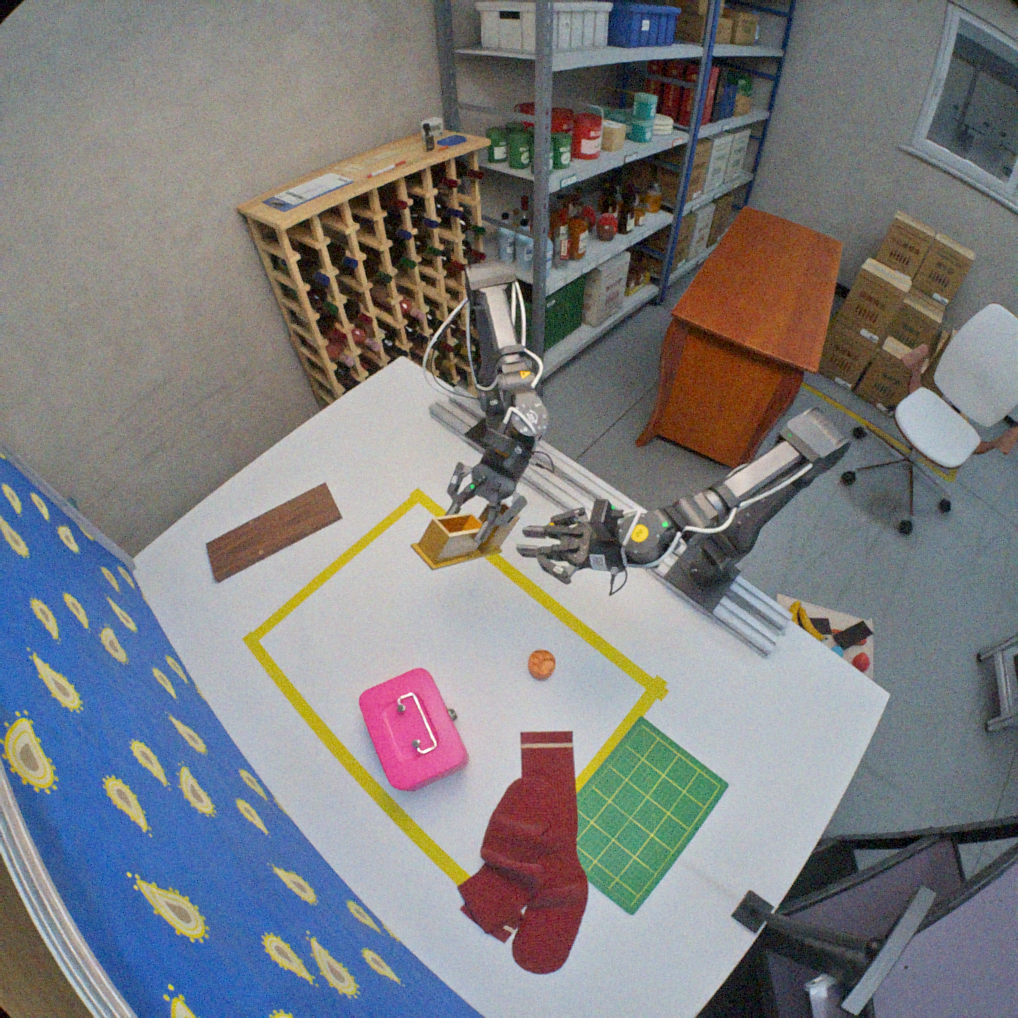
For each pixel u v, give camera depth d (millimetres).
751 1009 968
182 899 364
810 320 1679
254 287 1526
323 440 1305
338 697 938
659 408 2118
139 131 930
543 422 774
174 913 335
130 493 1561
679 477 2220
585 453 2297
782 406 1730
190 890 388
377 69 1316
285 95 1171
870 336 2270
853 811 1422
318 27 1078
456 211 1598
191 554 1114
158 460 1593
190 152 1081
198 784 606
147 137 959
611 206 2217
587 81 2004
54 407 1178
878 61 1867
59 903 207
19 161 715
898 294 2016
